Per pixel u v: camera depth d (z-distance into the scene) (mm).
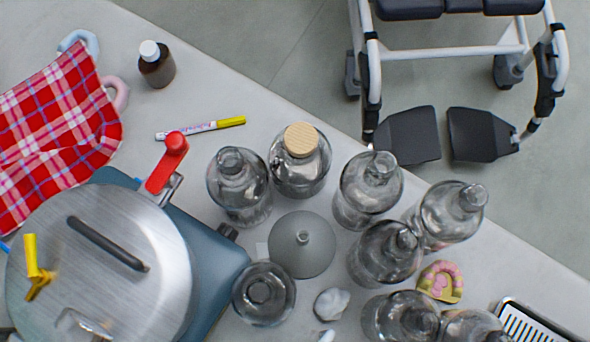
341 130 1871
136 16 1000
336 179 937
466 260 911
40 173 928
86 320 646
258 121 956
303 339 889
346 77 1818
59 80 971
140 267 654
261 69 1913
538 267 907
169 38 987
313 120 958
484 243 916
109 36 988
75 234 697
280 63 1916
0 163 944
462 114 1761
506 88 1822
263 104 962
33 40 988
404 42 1929
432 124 1733
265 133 952
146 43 868
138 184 867
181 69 975
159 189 713
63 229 699
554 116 1878
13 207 918
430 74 1907
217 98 964
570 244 1796
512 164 1847
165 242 701
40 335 677
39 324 677
